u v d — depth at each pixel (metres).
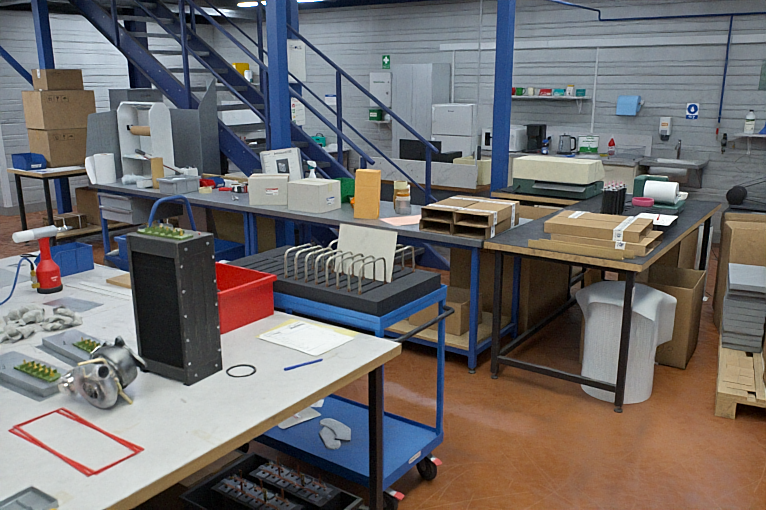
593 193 5.382
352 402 3.450
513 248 3.886
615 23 7.713
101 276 3.364
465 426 3.639
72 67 9.509
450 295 4.761
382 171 7.138
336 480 3.156
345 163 10.367
